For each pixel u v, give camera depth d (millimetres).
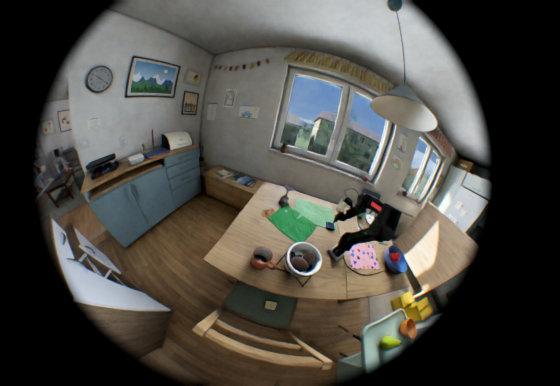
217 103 1478
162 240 807
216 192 1622
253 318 244
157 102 820
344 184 1298
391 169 928
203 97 1491
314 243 517
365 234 269
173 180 1101
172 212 1213
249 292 396
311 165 1381
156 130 983
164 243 789
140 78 435
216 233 1171
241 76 1206
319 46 644
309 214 741
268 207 752
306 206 824
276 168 1563
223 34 616
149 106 742
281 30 535
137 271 343
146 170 732
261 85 1192
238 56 1069
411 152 671
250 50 985
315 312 410
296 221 664
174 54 594
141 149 852
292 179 1541
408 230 615
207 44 779
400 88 141
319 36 477
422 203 672
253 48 959
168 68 668
